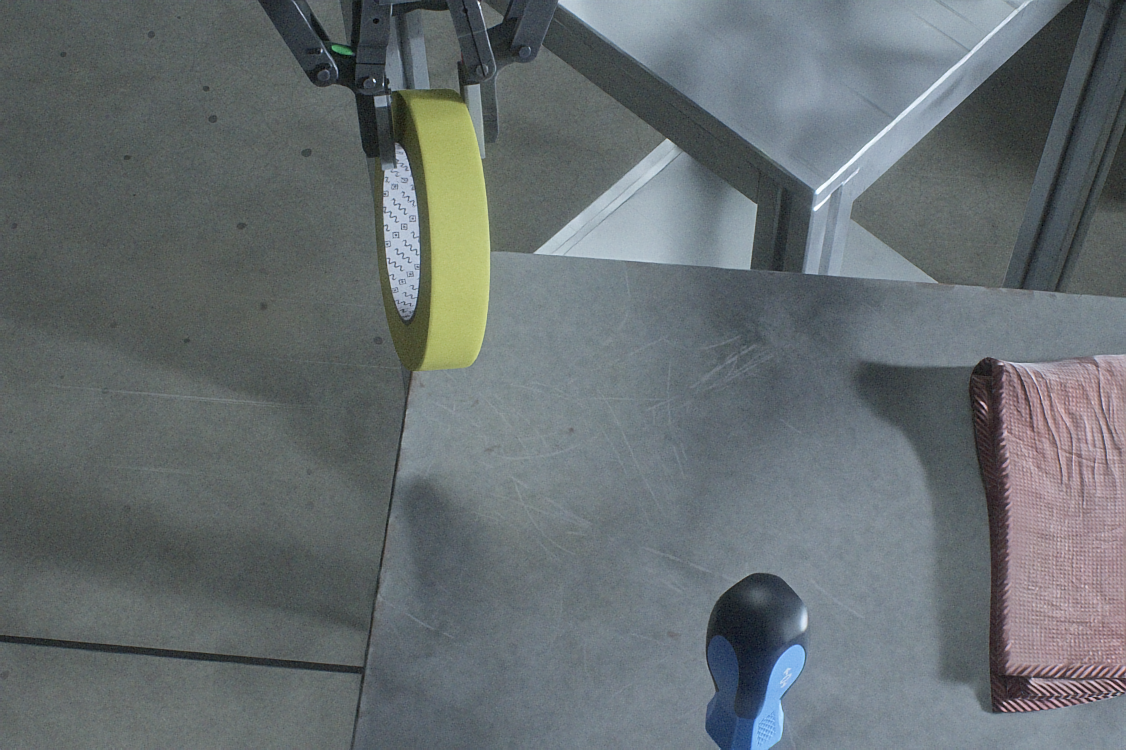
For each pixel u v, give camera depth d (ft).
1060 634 3.109
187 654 6.198
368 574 6.306
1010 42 4.066
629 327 3.423
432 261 2.755
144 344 6.733
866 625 3.148
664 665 3.123
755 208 5.954
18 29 7.405
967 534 3.221
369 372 6.662
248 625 6.230
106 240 6.941
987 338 3.397
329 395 6.623
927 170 7.013
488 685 3.113
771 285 3.458
